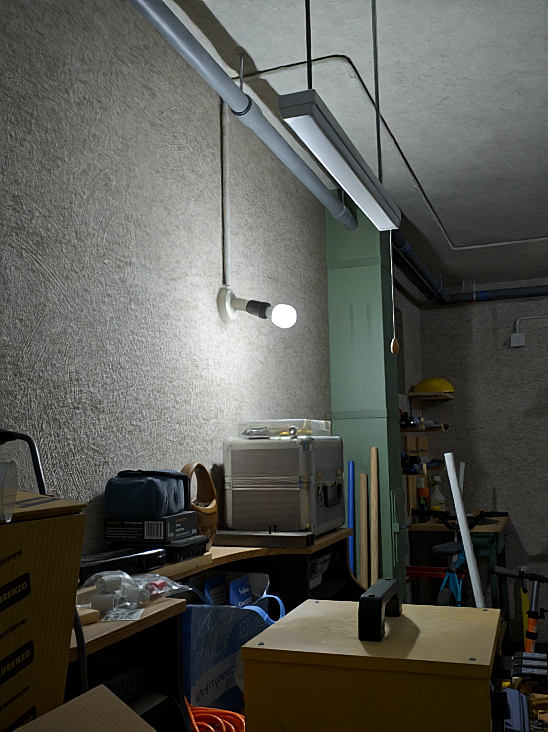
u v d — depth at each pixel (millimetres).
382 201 1481
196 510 1555
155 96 1695
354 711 753
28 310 1239
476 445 4672
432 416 4791
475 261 4161
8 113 1222
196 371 1803
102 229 1460
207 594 1614
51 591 641
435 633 835
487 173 2800
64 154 1358
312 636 834
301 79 2050
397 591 912
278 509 1780
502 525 4079
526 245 3845
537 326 4605
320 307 2802
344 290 2878
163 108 1727
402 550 2820
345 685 759
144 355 1580
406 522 4065
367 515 2759
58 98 1352
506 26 1811
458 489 2072
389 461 2768
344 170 1285
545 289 4391
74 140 1390
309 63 1144
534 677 1650
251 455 1819
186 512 1445
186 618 1338
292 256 2532
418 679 735
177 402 1704
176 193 1762
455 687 723
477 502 4636
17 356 1206
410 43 1878
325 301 2869
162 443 1628
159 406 1626
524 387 4599
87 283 1401
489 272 4440
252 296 2171
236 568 1737
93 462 1384
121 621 983
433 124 2359
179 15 1734
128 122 1577
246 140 2202
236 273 2071
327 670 767
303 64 1953
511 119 2335
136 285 1567
